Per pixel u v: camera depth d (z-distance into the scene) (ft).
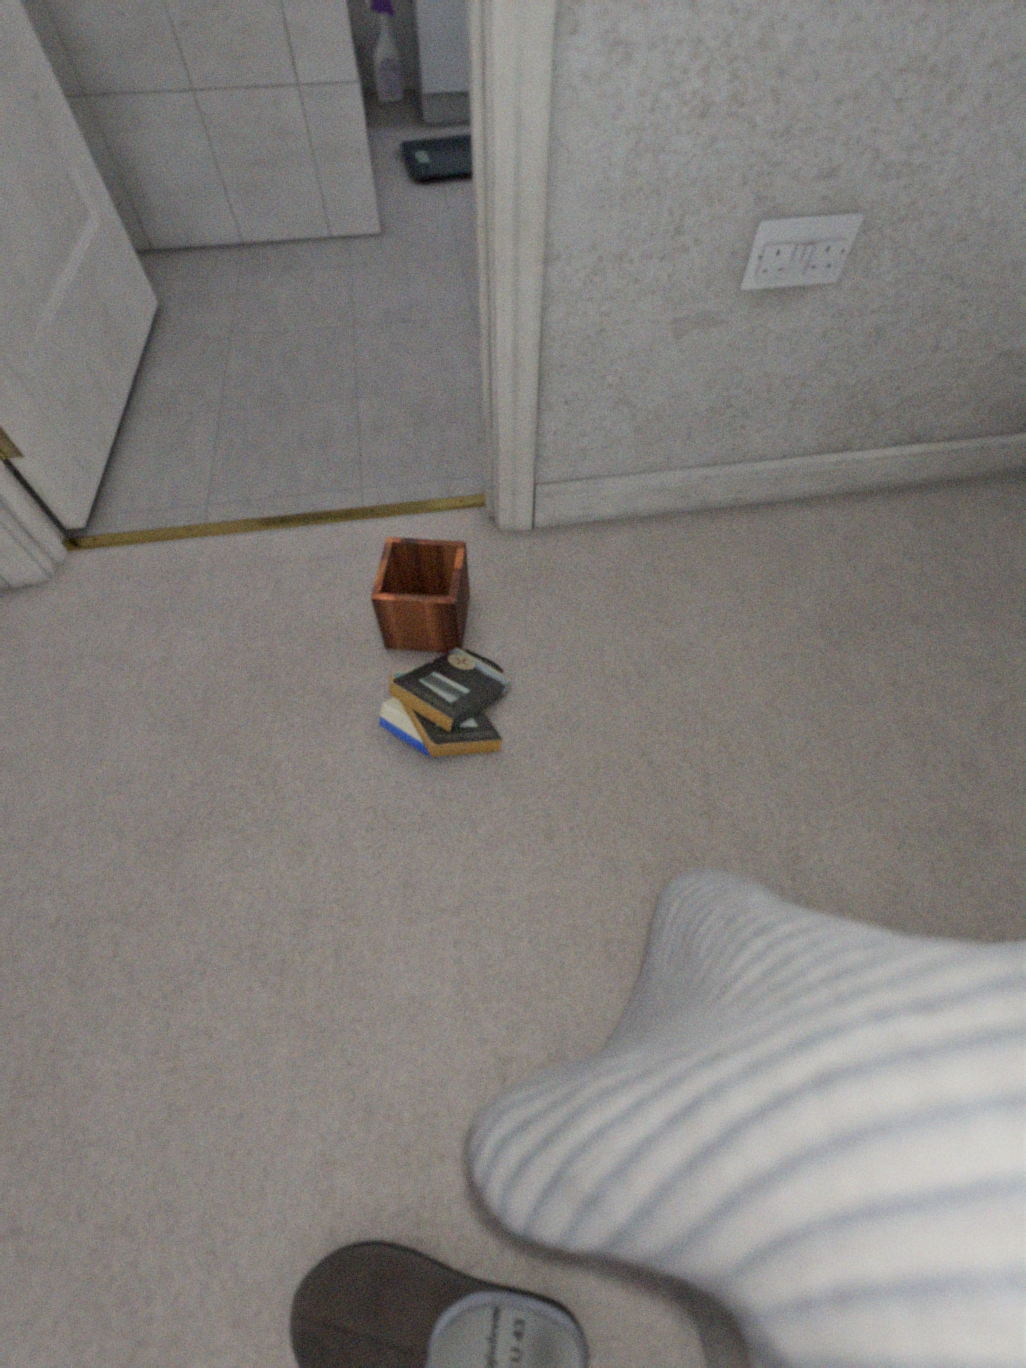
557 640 3.503
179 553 3.843
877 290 3.037
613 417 3.415
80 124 5.057
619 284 2.824
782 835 2.918
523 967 2.618
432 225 6.126
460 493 4.128
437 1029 2.498
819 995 0.992
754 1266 0.847
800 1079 0.866
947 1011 0.830
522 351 2.969
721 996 1.255
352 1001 2.550
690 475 3.810
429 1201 2.217
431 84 7.026
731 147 2.451
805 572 3.771
